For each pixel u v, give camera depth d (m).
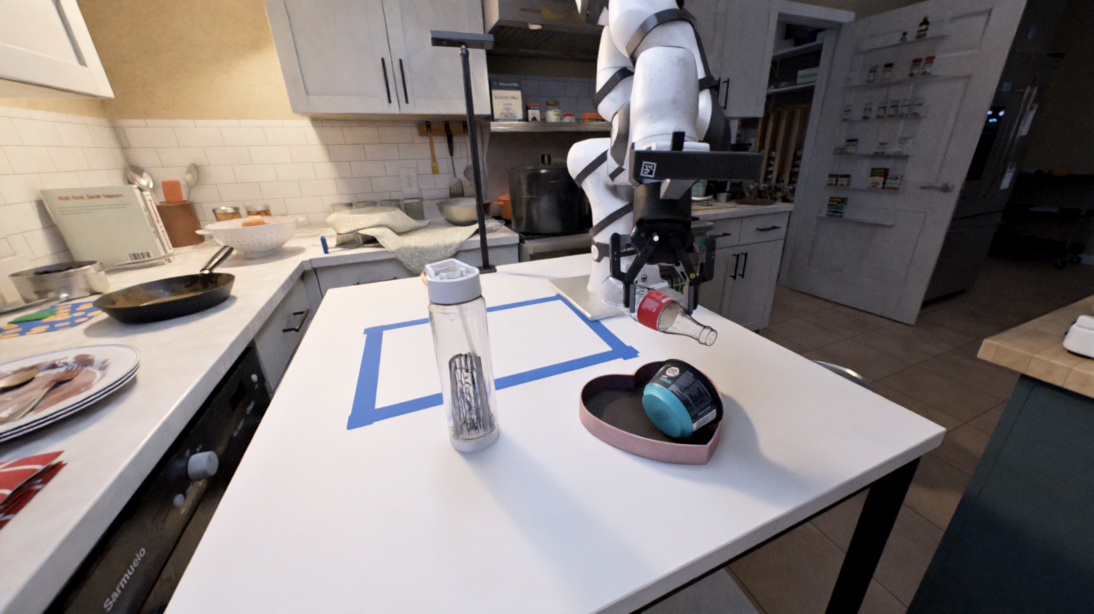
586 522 0.404
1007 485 0.680
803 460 0.475
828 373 0.653
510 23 1.429
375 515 0.418
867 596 1.090
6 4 0.744
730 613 0.865
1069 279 3.461
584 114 1.944
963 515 0.746
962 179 2.301
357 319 0.917
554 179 1.477
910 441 0.501
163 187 1.415
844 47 2.701
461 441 0.496
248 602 0.339
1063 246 3.890
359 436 0.536
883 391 1.981
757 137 3.805
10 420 0.480
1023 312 2.833
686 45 0.592
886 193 2.646
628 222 0.925
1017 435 0.658
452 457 0.494
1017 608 0.695
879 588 1.109
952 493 1.400
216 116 1.556
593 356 0.725
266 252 1.331
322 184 1.775
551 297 1.021
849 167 2.817
